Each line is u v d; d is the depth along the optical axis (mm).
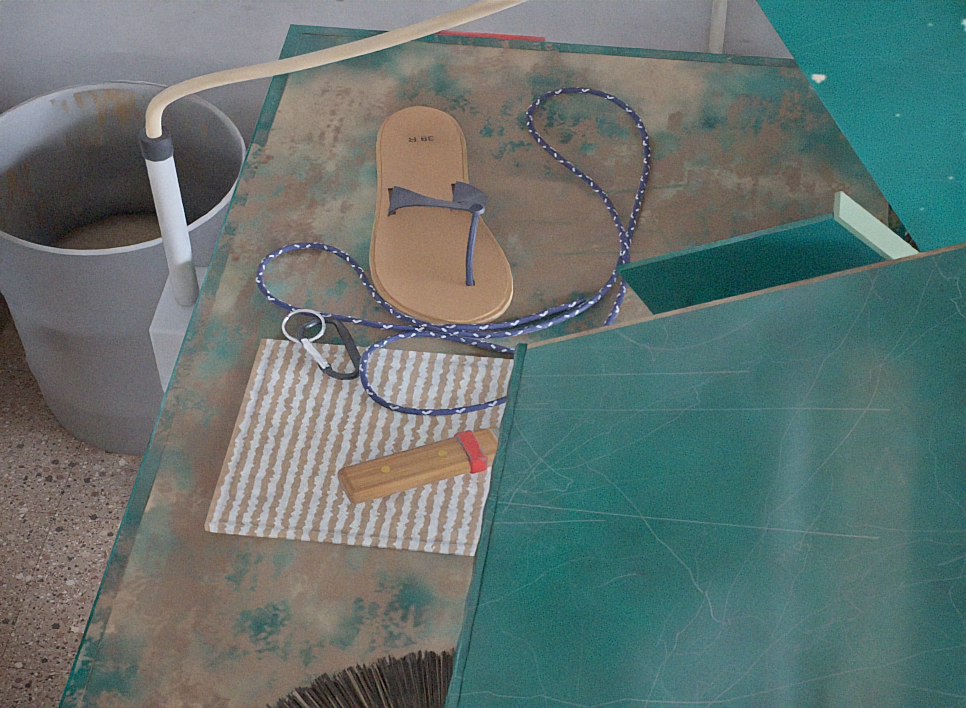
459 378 1562
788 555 810
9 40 3279
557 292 1623
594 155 1727
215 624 1420
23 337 3231
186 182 3327
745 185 1702
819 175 1708
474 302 1606
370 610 1427
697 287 1022
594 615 838
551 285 1628
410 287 1618
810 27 1309
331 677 1391
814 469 833
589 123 1753
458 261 1636
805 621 785
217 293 1628
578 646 831
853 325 877
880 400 841
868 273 894
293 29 1840
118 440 3341
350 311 1613
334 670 1395
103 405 3261
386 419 1536
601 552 859
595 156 1726
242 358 1581
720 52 3091
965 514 782
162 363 1715
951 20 1291
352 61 1811
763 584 806
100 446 3383
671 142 1737
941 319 855
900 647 756
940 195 1416
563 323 1602
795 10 1299
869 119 1367
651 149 1731
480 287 1617
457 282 1620
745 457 856
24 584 3214
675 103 1770
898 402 836
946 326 851
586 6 3074
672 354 919
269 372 1568
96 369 3178
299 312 1600
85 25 3232
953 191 1412
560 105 1770
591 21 3097
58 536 3275
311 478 1500
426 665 1296
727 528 835
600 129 1749
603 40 3124
